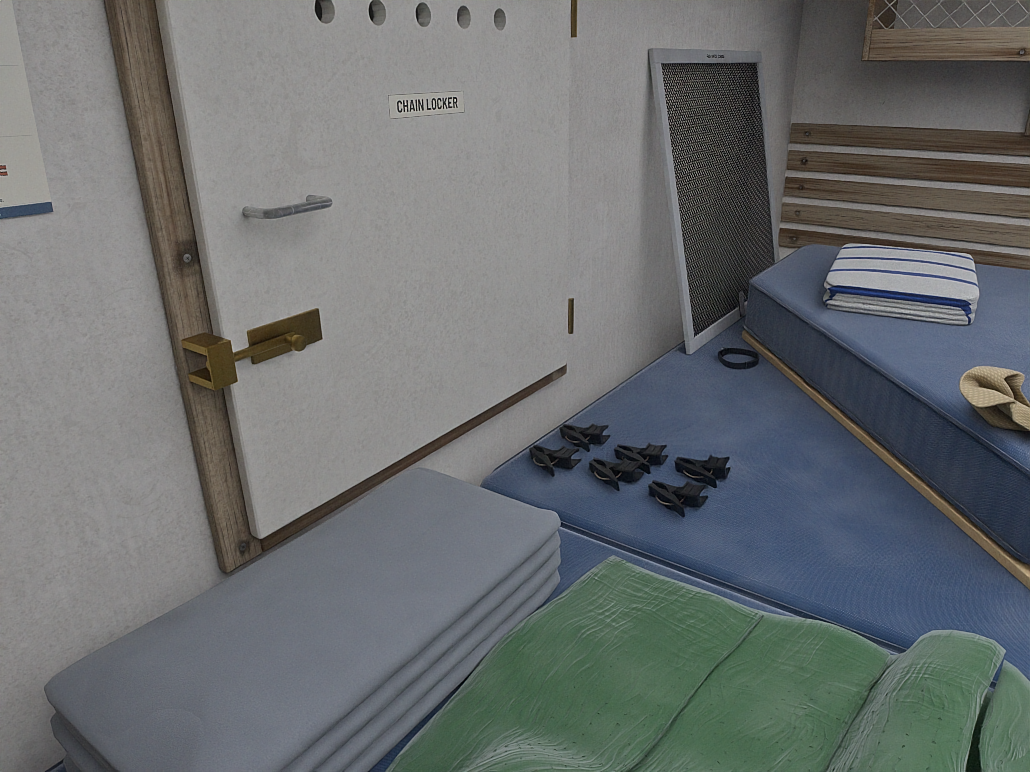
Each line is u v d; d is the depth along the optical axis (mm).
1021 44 1277
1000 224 1560
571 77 976
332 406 713
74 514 564
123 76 512
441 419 856
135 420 589
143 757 437
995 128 1514
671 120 1239
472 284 848
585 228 1089
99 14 501
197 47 528
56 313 522
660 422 1023
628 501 839
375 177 694
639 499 843
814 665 587
